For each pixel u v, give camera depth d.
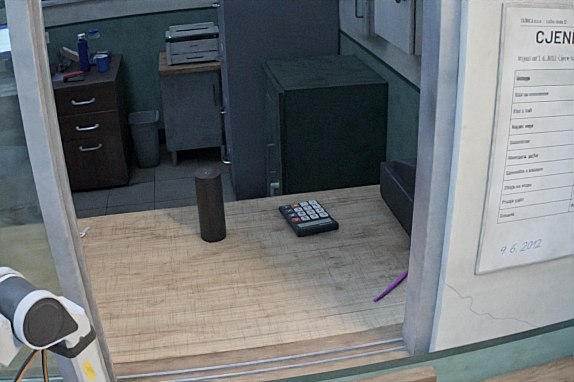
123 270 1.282
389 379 0.970
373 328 1.094
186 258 1.321
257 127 3.428
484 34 0.747
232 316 1.137
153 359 1.029
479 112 0.797
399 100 2.501
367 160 2.758
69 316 0.613
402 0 1.911
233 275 1.259
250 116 3.391
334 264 1.284
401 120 2.508
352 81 2.628
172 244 1.374
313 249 1.340
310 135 2.651
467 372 1.027
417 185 0.912
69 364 0.669
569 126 0.830
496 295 0.955
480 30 0.743
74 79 3.562
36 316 0.572
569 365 1.050
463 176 0.838
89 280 0.865
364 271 1.257
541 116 0.813
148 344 1.065
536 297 0.979
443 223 0.892
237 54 3.217
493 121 0.807
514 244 0.908
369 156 2.751
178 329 1.104
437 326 0.964
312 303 1.167
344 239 1.373
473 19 0.735
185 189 3.810
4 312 0.578
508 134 0.816
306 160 2.701
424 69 0.827
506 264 0.923
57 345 0.665
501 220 0.881
